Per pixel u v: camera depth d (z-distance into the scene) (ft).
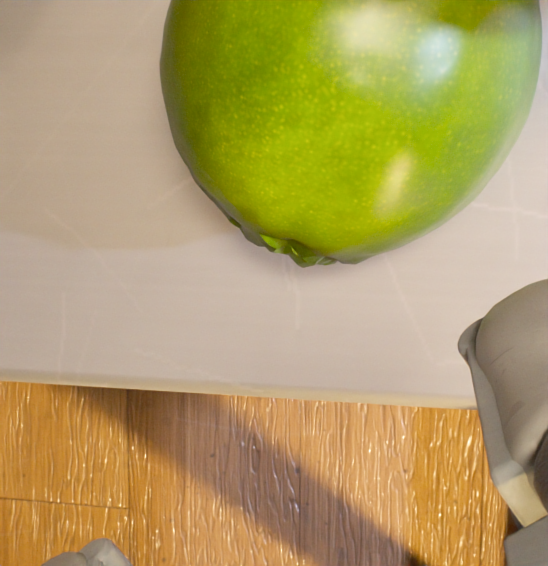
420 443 3.809
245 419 3.920
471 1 0.713
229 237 0.938
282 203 0.751
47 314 0.976
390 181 0.730
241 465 3.942
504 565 3.802
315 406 3.864
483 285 0.902
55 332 0.977
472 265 0.902
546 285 0.341
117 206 0.953
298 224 0.760
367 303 0.922
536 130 0.881
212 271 0.944
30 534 4.127
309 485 3.900
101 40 0.939
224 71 0.727
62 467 4.070
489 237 0.897
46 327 0.978
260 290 0.938
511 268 0.896
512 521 3.779
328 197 0.740
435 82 0.709
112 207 0.954
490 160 0.762
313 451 3.884
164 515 4.019
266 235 0.787
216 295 0.945
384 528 3.867
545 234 0.888
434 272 0.908
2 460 4.113
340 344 0.930
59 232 0.966
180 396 3.956
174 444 3.980
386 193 0.735
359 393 0.933
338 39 0.702
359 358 0.928
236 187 0.757
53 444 4.067
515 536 0.269
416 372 0.920
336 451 3.868
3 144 0.966
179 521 4.010
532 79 0.772
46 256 0.970
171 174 0.941
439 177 0.742
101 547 0.380
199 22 0.738
